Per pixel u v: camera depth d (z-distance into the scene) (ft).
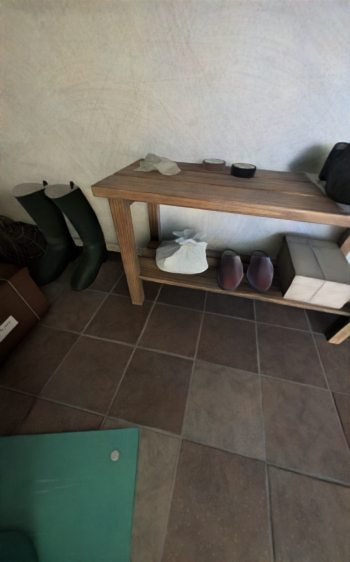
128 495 1.283
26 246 2.700
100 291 2.687
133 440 1.491
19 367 1.898
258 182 1.698
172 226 2.839
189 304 2.565
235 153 2.072
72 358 1.981
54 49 1.820
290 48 1.527
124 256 1.979
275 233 2.579
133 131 2.133
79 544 1.136
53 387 1.778
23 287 2.030
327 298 1.897
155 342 2.145
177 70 1.742
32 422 1.582
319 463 1.463
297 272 1.826
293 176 1.886
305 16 1.415
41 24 1.728
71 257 3.093
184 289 2.766
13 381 1.805
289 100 1.721
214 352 2.085
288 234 2.551
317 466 1.451
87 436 1.499
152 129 2.084
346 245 2.248
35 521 1.192
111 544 1.140
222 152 2.090
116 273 2.968
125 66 1.796
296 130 1.845
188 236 2.233
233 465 1.438
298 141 1.896
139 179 1.640
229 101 1.807
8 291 1.861
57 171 2.639
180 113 1.942
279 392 1.816
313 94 1.666
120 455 1.426
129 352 2.051
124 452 1.438
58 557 1.102
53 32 1.746
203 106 1.870
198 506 1.287
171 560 1.133
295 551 1.170
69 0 1.600
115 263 3.145
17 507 1.229
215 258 2.565
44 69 1.935
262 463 1.452
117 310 2.449
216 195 1.422
